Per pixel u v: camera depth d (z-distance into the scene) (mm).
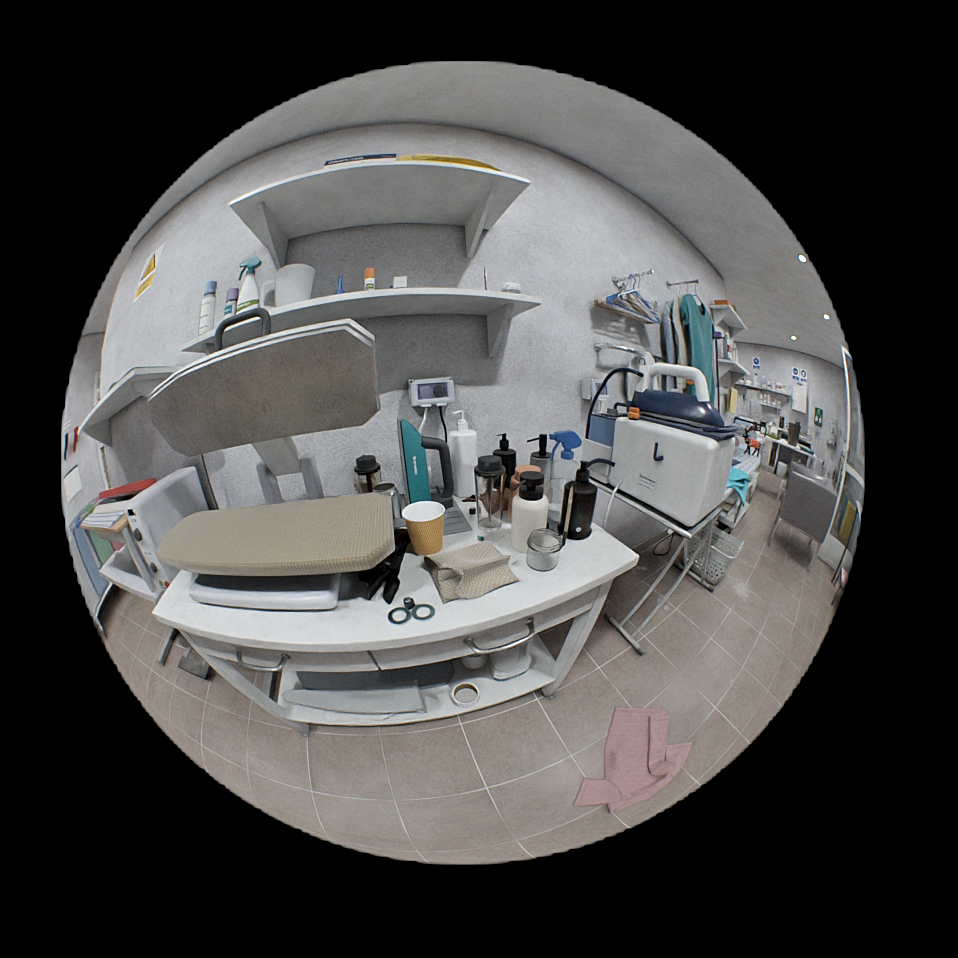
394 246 622
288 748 328
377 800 218
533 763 401
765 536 1081
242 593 301
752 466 582
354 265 610
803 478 617
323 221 467
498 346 777
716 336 1054
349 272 614
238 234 390
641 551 1498
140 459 463
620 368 541
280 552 323
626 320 938
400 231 606
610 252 810
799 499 652
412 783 329
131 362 316
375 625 335
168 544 261
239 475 686
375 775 339
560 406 961
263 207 263
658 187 504
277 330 569
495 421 904
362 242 586
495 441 926
